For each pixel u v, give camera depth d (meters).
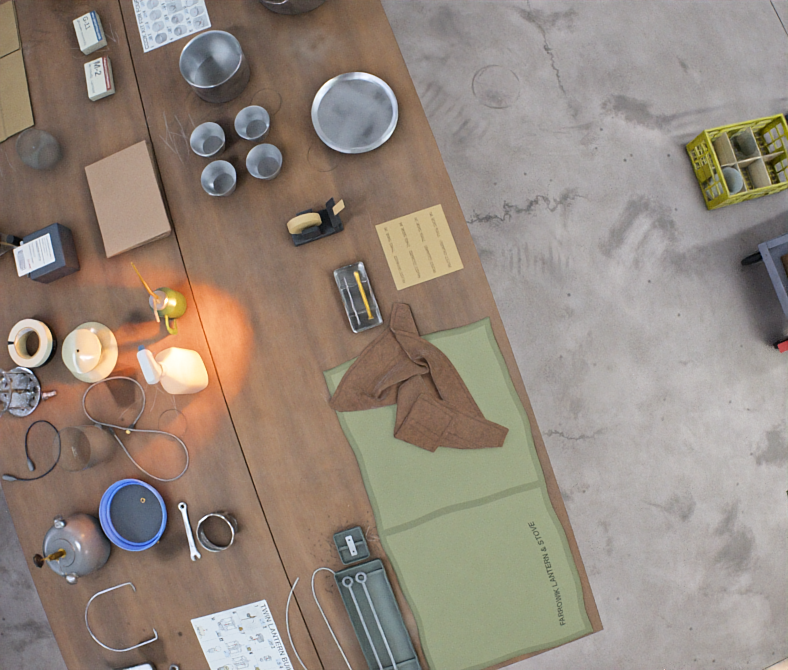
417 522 1.437
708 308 2.337
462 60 2.402
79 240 1.483
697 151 2.301
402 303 1.472
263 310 1.471
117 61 1.516
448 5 2.419
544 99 2.391
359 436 1.450
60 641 1.415
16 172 1.496
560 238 2.354
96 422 1.449
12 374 1.455
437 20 2.414
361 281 1.466
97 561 1.367
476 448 1.438
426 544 1.433
